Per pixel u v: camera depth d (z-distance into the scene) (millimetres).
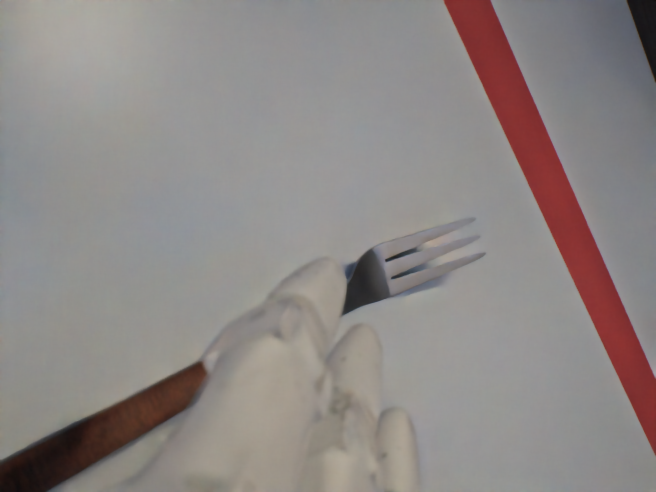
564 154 282
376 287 207
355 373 86
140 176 161
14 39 143
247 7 182
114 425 141
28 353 143
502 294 251
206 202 172
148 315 161
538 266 267
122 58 159
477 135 245
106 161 155
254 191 181
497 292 249
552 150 276
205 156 172
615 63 314
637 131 325
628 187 317
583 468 283
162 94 165
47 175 147
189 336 167
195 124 171
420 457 219
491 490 242
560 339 275
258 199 182
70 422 148
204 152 172
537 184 268
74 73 151
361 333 104
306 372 58
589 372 289
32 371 143
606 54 308
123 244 157
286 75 190
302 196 192
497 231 251
